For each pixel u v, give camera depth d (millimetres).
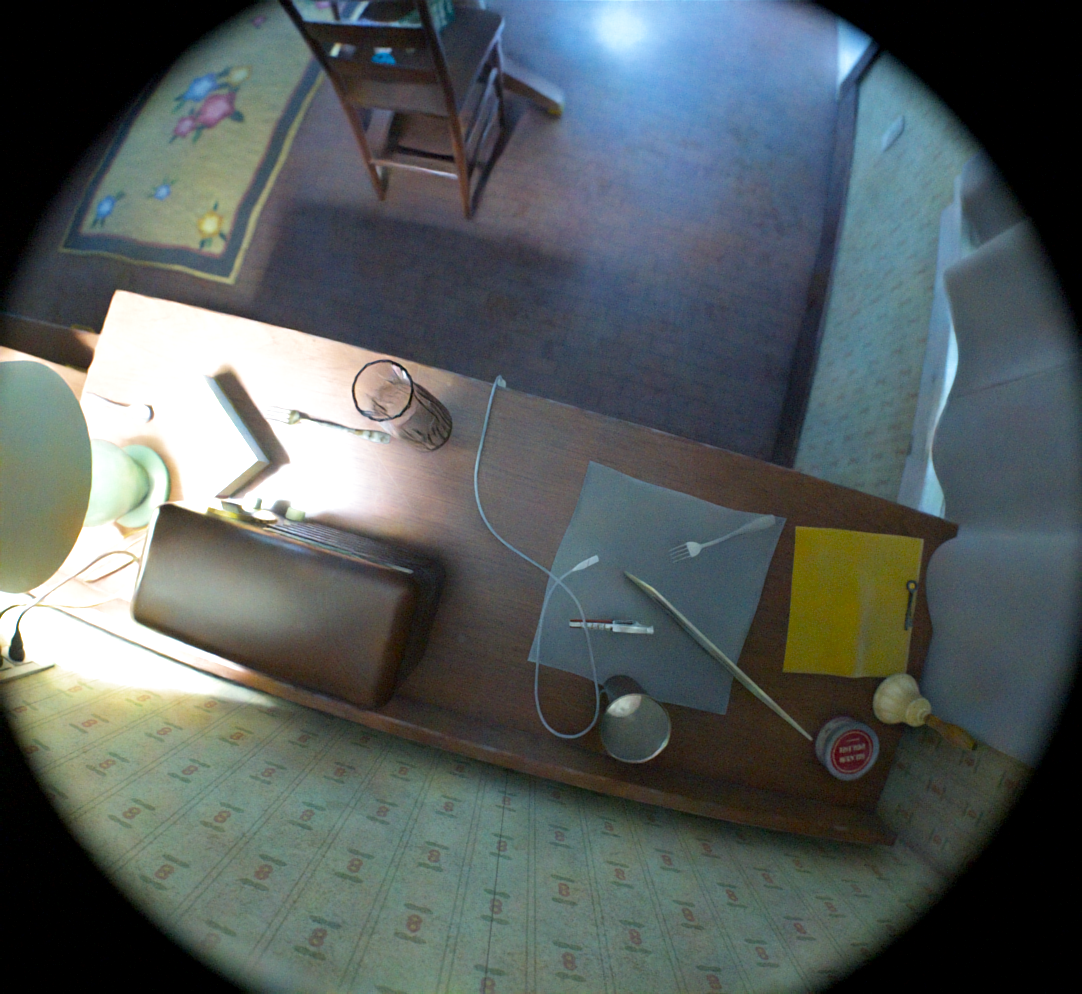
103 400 715
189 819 392
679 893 486
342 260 1662
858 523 715
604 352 1651
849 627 699
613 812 625
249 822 419
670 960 385
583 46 1687
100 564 709
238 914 315
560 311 1655
